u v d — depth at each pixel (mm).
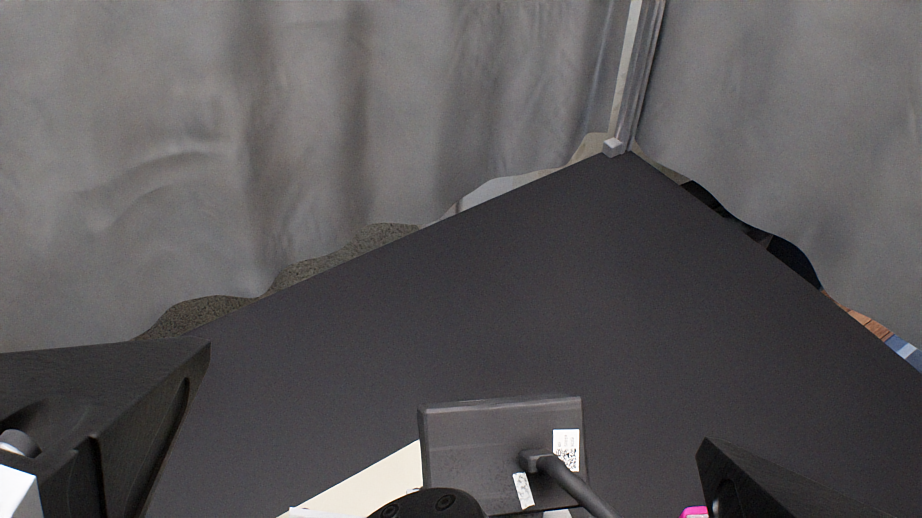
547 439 291
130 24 509
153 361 106
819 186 772
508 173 893
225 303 1706
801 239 822
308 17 598
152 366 103
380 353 688
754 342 719
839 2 644
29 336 615
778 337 726
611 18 857
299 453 604
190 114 584
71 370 93
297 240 751
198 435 609
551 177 899
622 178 906
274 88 623
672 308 749
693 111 863
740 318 743
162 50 540
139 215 620
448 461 285
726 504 119
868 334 733
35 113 491
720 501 122
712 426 644
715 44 798
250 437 612
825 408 661
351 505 573
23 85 472
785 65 719
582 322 729
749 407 660
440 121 740
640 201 875
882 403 666
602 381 677
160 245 660
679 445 628
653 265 794
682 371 689
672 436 635
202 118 586
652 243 821
